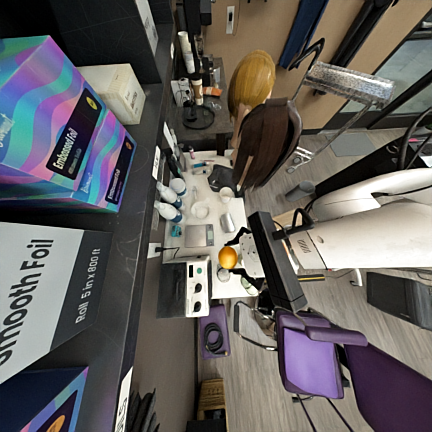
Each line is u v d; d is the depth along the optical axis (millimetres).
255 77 335
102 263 108
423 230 88
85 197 99
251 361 1024
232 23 904
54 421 70
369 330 1078
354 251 114
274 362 1019
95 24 158
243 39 982
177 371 607
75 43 172
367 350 576
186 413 697
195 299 357
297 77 1238
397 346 1037
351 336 556
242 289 529
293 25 907
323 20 919
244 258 223
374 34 1000
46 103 77
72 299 84
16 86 66
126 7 148
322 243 132
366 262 112
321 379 630
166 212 438
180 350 668
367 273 1227
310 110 1572
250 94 365
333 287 1199
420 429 425
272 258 114
